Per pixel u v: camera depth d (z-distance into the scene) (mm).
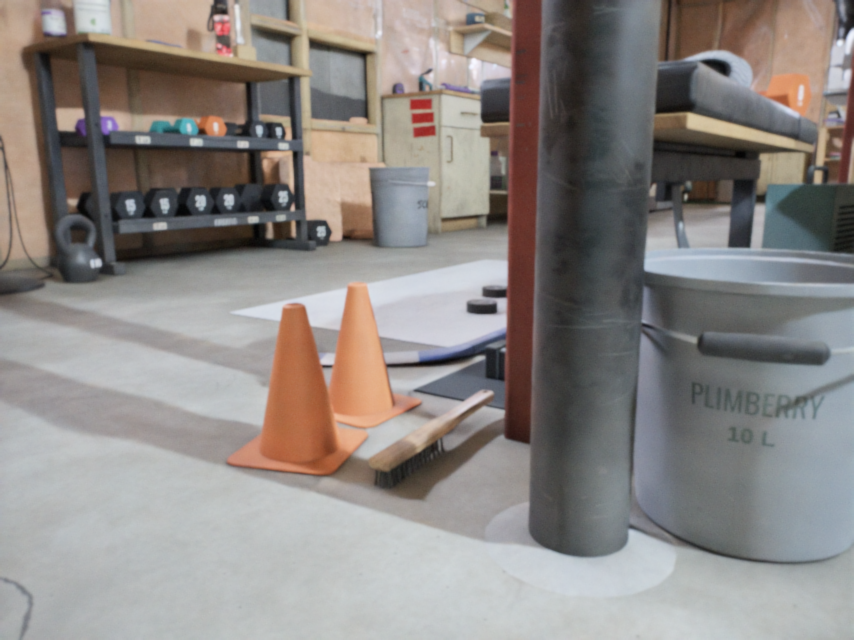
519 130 776
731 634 492
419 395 1034
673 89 765
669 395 590
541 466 580
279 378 788
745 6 8164
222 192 2737
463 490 720
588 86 497
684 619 509
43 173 2530
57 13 2367
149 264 2630
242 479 749
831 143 7894
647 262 719
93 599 537
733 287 519
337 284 2112
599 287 525
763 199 8092
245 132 2859
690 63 752
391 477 744
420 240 3248
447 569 575
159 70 2778
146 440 862
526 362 824
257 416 947
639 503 676
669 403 592
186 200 2608
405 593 542
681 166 1152
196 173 3077
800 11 7852
